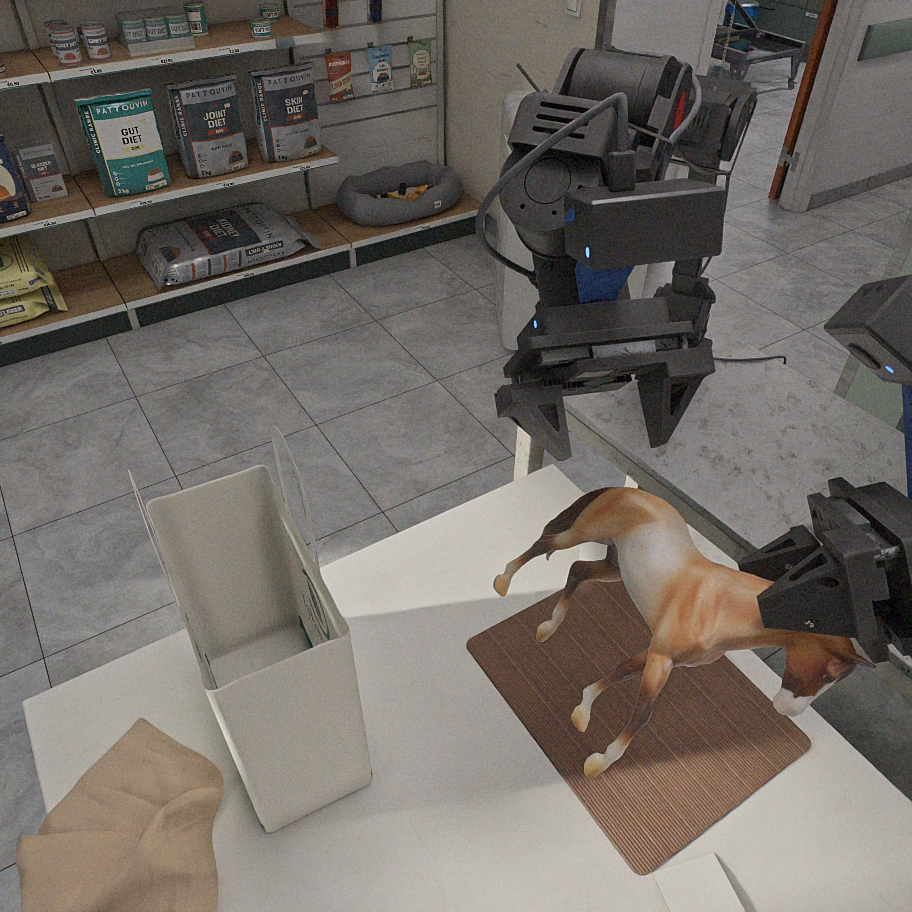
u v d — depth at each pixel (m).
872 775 0.794
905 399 0.386
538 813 0.764
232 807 0.765
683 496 1.099
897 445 1.174
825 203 4.082
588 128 0.401
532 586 0.979
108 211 2.789
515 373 0.496
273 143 3.029
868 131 3.928
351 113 3.490
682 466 1.134
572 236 0.377
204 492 0.736
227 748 0.812
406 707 0.850
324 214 3.609
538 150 0.371
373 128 3.592
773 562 0.421
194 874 0.699
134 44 2.593
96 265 3.221
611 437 1.186
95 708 0.845
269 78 2.877
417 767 0.799
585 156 0.408
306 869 0.722
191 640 0.621
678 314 1.152
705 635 0.393
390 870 0.722
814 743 0.821
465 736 0.825
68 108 2.868
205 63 3.036
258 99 2.910
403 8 3.337
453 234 3.712
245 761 0.643
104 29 2.536
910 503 0.378
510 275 2.765
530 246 0.456
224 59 3.066
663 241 0.354
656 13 2.770
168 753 0.806
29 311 2.845
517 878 0.718
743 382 1.294
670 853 0.733
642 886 0.713
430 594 0.968
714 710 0.847
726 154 0.805
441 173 3.678
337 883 0.713
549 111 0.408
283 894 0.706
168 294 3.061
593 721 0.836
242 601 0.857
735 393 1.270
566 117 0.405
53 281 3.066
